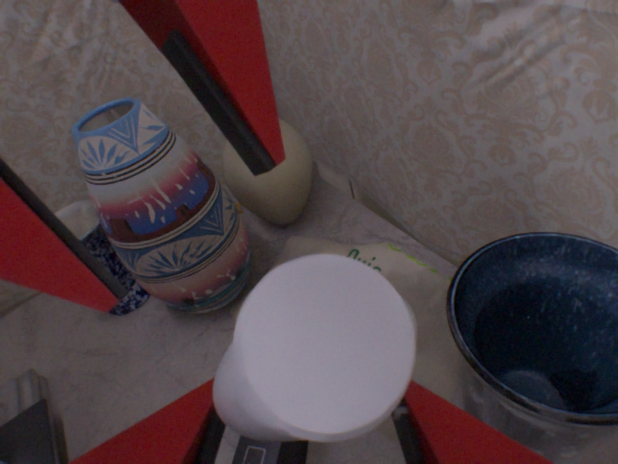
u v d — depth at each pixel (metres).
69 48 0.480
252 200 0.488
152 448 0.076
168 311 0.497
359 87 0.432
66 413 0.423
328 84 0.500
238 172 0.470
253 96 0.078
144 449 0.076
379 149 0.464
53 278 0.059
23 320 0.548
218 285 0.425
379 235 0.508
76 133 0.329
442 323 0.377
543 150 0.293
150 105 0.569
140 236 0.364
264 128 0.080
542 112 0.277
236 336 0.051
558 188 0.299
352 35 0.391
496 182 0.348
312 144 0.635
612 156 0.245
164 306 0.505
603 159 0.252
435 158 0.377
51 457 0.351
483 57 0.284
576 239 0.246
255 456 0.282
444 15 0.283
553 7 0.232
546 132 0.283
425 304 0.376
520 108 0.289
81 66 0.496
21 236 0.056
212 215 0.393
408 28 0.312
